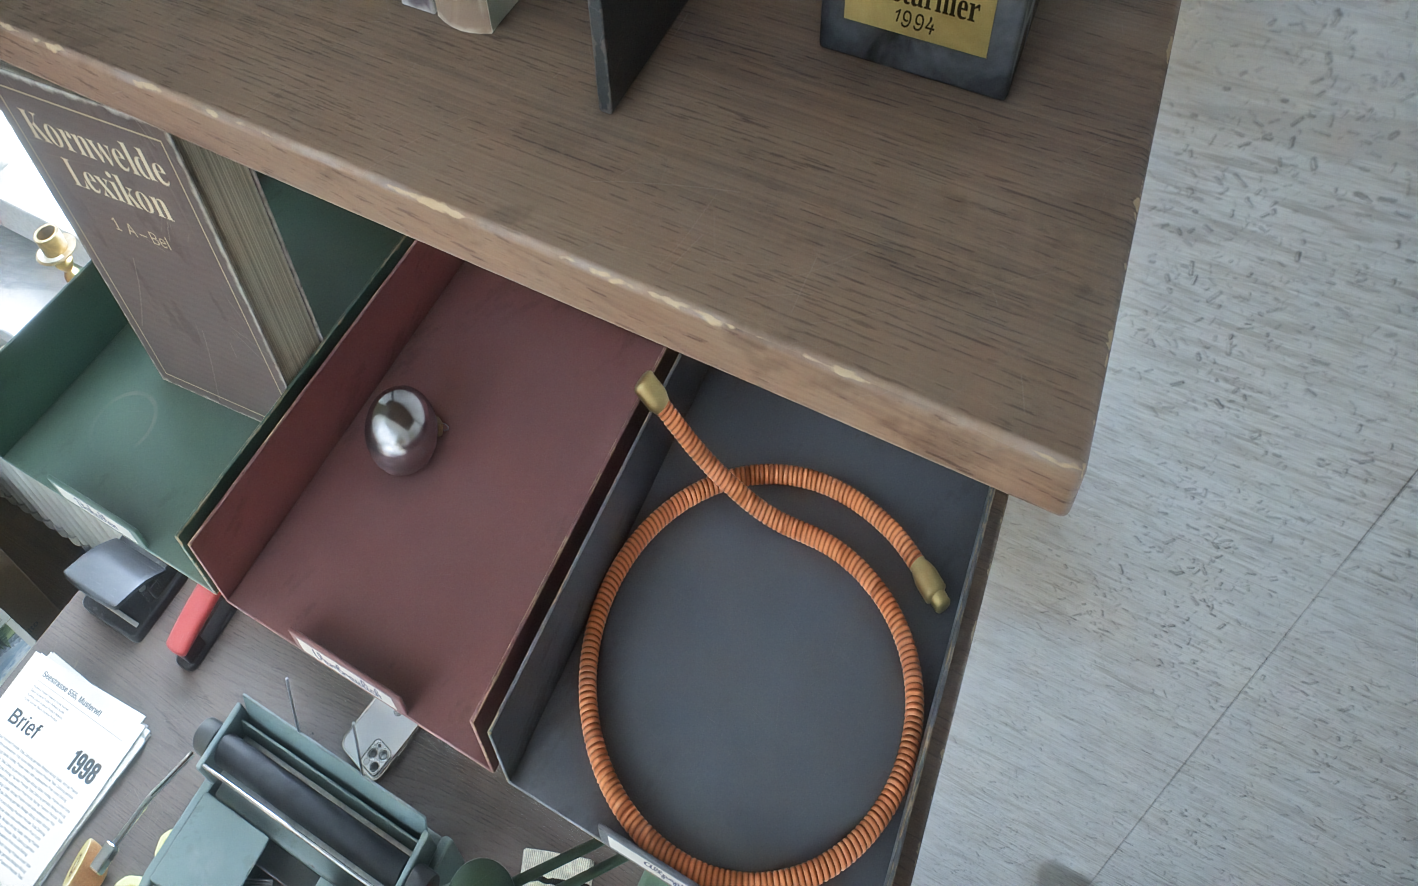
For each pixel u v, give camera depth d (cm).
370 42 36.7
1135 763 85.1
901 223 30.0
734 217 30.5
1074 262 28.8
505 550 67.0
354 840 100.8
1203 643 71.2
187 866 103.5
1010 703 88.9
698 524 67.5
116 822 115.0
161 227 61.0
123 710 121.6
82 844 113.8
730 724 59.6
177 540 61.8
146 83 36.0
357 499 69.9
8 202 137.7
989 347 27.1
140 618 128.0
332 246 84.6
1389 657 63.4
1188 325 55.3
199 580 66.7
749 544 66.4
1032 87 33.4
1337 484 57.1
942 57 33.0
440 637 63.6
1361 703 67.2
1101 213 29.9
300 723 120.8
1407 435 53.0
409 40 36.7
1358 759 70.9
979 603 63.6
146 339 73.3
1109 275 28.4
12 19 38.7
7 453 73.6
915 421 26.7
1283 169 47.4
